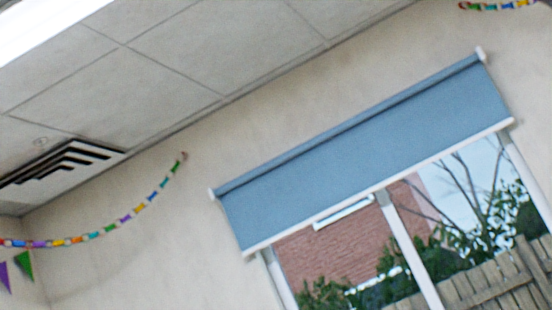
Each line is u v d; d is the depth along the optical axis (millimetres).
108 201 5187
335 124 4819
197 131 5087
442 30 4726
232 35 4224
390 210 4726
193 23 3934
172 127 5018
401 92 4625
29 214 5349
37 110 4088
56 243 4559
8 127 4123
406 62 4757
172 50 4100
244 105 5022
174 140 5125
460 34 4689
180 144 5107
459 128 4523
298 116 4900
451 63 4673
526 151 4453
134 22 3692
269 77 4944
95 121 4491
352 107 4806
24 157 4533
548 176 4394
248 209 4815
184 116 4955
